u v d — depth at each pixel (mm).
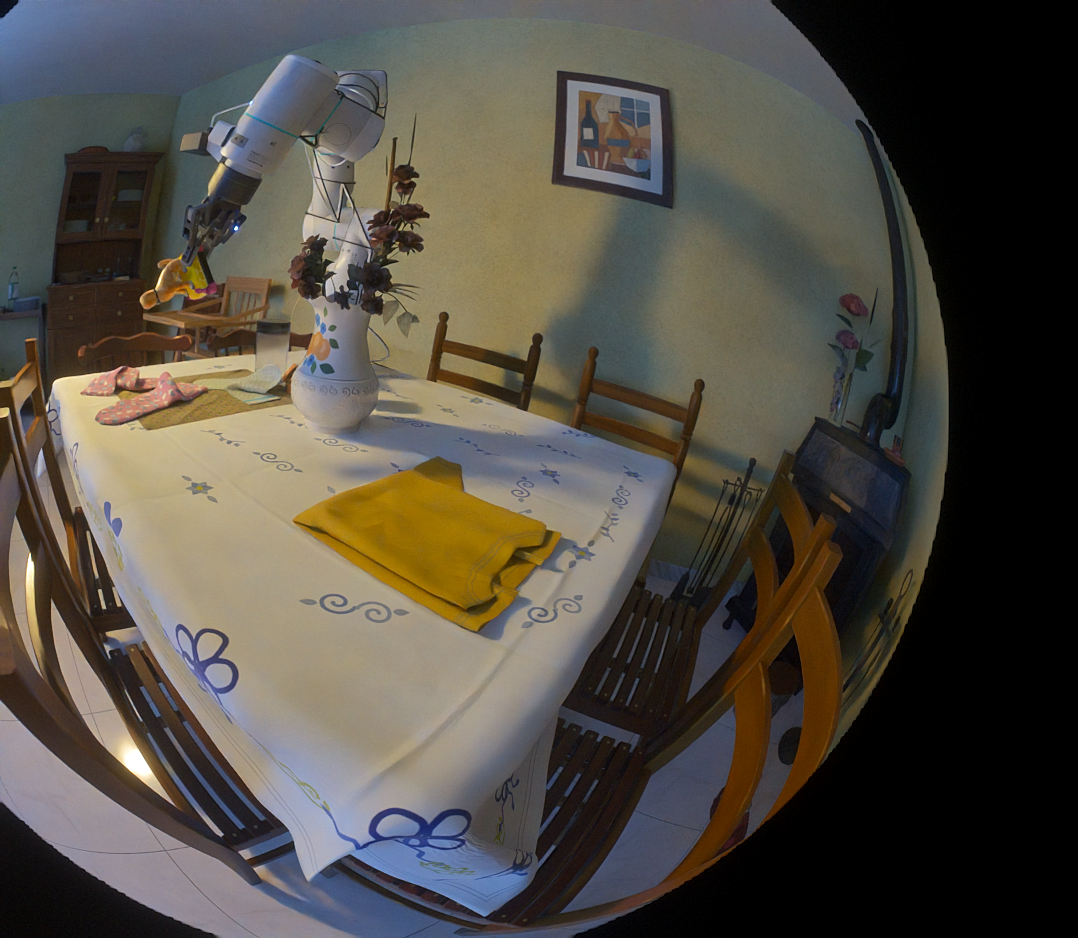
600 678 600
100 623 591
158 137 2547
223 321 1932
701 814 422
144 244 2839
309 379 724
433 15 1459
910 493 529
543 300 1669
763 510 632
